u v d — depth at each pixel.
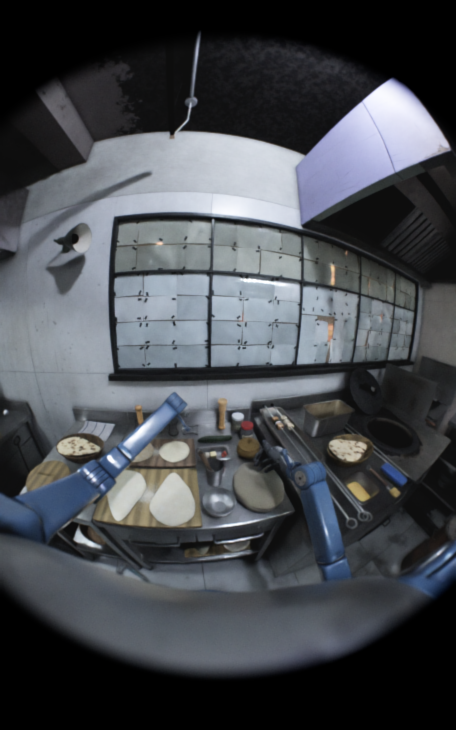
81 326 0.904
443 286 1.007
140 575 0.121
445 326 1.062
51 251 0.737
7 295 0.715
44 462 0.555
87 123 0.346
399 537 0.575
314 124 0.469
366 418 1.027
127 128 0.515
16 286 0.723
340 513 0.443
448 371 1.020
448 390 1.003
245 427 0.969
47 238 0.703
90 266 0.828
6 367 0.828
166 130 0.614
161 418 0.643
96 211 0.737
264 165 0.804
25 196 0.518
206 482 0.704
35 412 0.959
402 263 1.027
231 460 0.847
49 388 0.946
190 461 0.805
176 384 1.091
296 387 1.241
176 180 0.771
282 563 0.558
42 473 0.492
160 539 0.501
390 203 0.819
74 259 0.792
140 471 0.702
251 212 0.896
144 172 0.717
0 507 0.076
